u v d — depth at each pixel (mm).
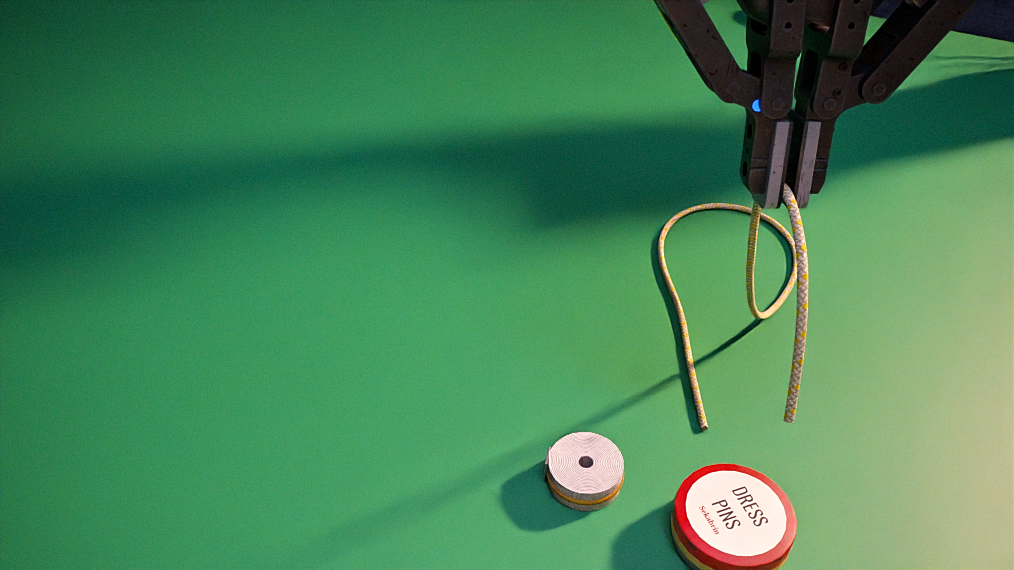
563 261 602
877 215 643
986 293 580
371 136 721
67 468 471
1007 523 448
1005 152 707
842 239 622
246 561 430
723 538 416
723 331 552
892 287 584
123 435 488
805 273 330
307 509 453
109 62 814
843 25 317
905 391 515
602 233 626
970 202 656
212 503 455
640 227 631
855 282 587
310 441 486
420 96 770
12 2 911
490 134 724
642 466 474
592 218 639
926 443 486
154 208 646
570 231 627
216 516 449
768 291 580
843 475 470
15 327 552
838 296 577
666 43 848
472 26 874
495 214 642
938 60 824
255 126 731
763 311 566
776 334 550
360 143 713
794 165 350
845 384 519
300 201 653
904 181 676
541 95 772
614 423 496
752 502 431
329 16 889
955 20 322
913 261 604
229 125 732
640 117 745
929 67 814
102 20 880
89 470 470
